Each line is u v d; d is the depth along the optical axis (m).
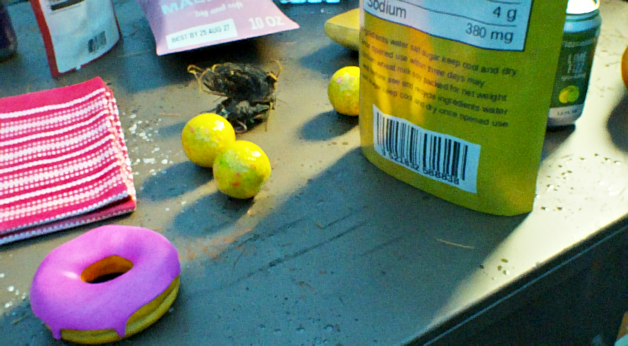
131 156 0.660
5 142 0.670
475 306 0.483
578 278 0.598
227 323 0.476
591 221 0.548
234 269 0.521
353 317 0.475
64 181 0.610
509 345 0.584
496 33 0.475
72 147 0.658
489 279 0.499
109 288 0.454
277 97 0.745
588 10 0.594
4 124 0.696
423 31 0.512
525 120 0.505
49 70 0.829
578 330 0.652
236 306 0.489
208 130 0.607
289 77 0.784
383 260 0.522
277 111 0.720
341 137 0.671
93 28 0.827
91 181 0.606
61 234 0.566
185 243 0.549
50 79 0.809
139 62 0.836
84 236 0.504
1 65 0.848
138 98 0.759
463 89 0.509
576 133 0.657
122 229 0.512
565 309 0.613
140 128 0.704
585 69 0.622
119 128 0.689
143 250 0.486
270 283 0.507
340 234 0.549
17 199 0.591
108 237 0.501
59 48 0.800
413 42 0.525
